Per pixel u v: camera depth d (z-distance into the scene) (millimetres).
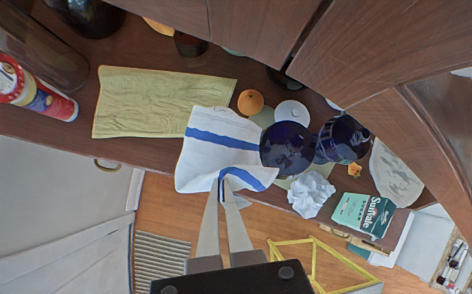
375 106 95
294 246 1409
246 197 367
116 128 139
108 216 439
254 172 139
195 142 124
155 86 148
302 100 328
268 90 281
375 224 364
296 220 1333
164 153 230
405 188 486
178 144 239
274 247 1088
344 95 93
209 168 151
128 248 700
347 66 64
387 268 2159
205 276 53
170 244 892
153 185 710
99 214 369
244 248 82
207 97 223
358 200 427
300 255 1469
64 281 210
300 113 314
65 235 203
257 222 1184
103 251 443
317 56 61
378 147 385
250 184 148
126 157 180
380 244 654
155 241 824
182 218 895
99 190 332
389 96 80
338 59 60
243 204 187
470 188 149
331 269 1698
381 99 85
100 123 112
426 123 92
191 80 185
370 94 84
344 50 53
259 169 143
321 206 474
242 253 77
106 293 484
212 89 217
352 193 461
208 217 87
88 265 339
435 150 115
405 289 2631
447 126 157
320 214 482
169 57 132
